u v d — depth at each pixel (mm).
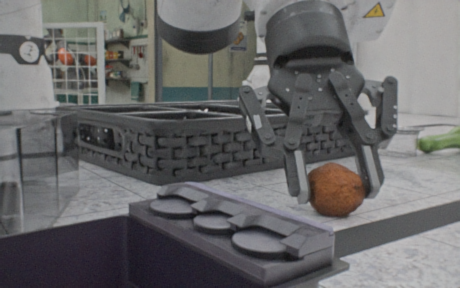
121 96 7330
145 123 428
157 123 421
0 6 847
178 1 474
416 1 1474
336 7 408
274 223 161
